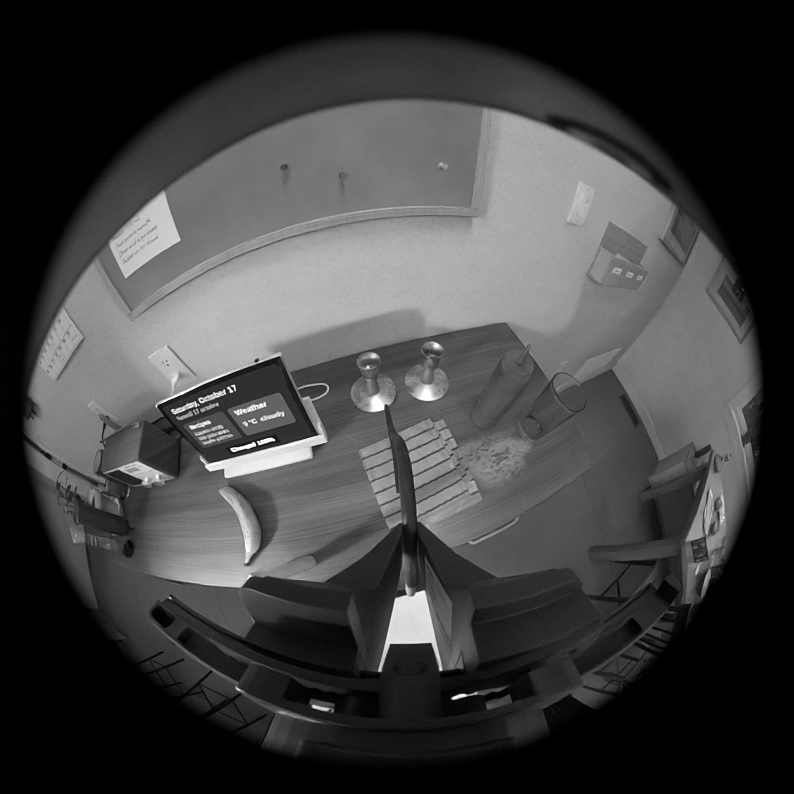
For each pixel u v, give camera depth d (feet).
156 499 1.059
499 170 0.717
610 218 0.916
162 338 0.919
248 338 1.252
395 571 0.257
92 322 0.463
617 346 3.649
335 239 0.944
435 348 1.303
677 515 1.945
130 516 0.918
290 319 1.266
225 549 0.974
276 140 0.397
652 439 3.696
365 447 1.315
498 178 0.763
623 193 0.638
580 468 1.196
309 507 1.153
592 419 4.237
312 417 1.204
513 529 3.260
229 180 0.461
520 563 2.925
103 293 0.428
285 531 1.075
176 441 1.253
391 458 1.285
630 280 1.405
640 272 1.295
